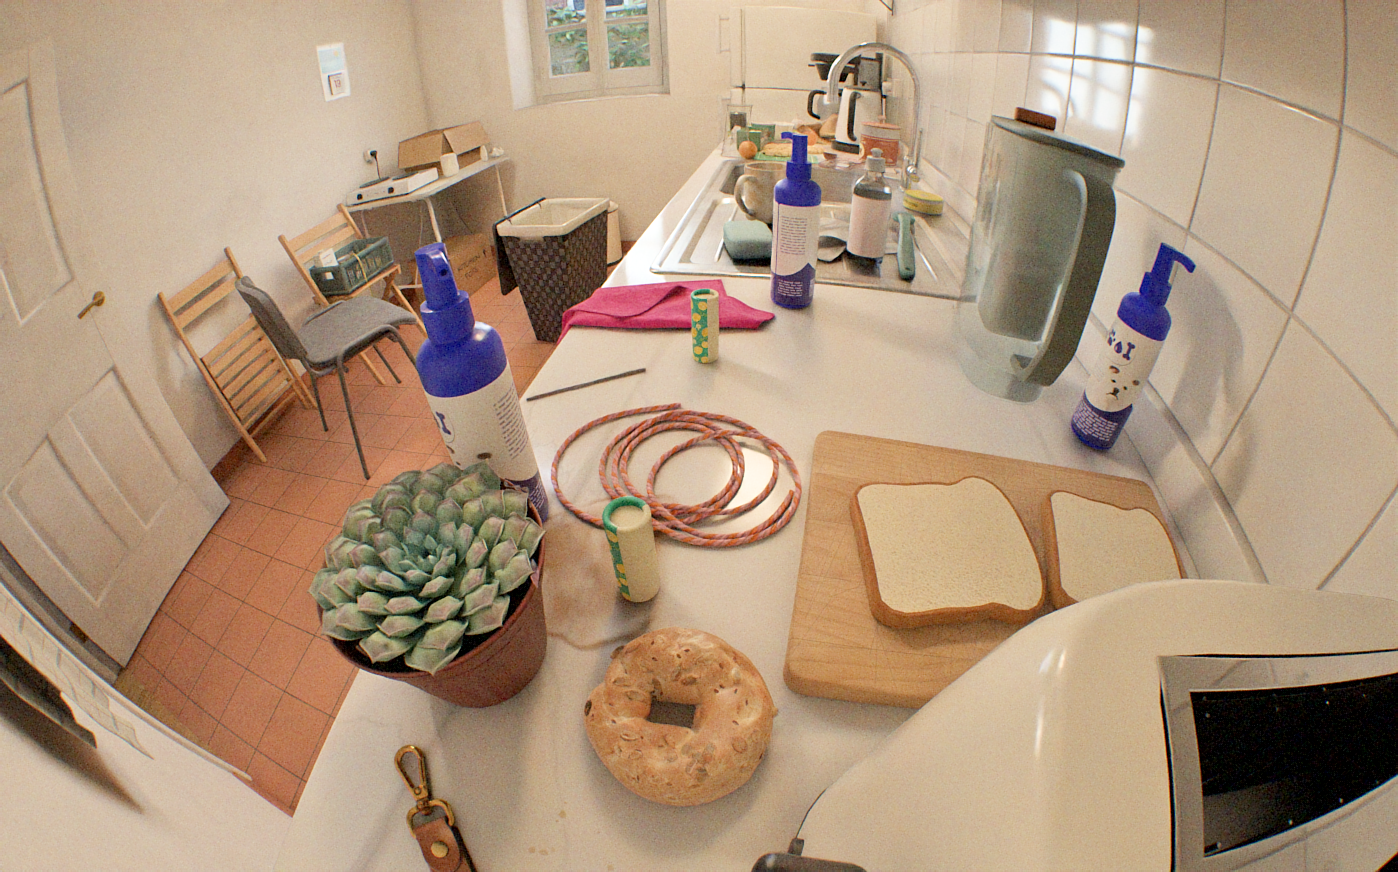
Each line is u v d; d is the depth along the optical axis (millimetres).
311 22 1517
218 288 1526
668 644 247
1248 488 232
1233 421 253
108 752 271
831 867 70
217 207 1443
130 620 1053
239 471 1764
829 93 911
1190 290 299
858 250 669
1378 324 94
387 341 2510
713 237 772
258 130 1514
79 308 806
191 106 1108
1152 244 348
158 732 600
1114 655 67
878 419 418
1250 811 70
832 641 253
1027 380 360
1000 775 63
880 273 662
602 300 576
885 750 121
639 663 243
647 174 2832
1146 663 64
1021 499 317
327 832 182
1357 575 111
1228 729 63
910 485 316
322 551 1450
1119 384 333
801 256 522
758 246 673
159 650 1083
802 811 205
